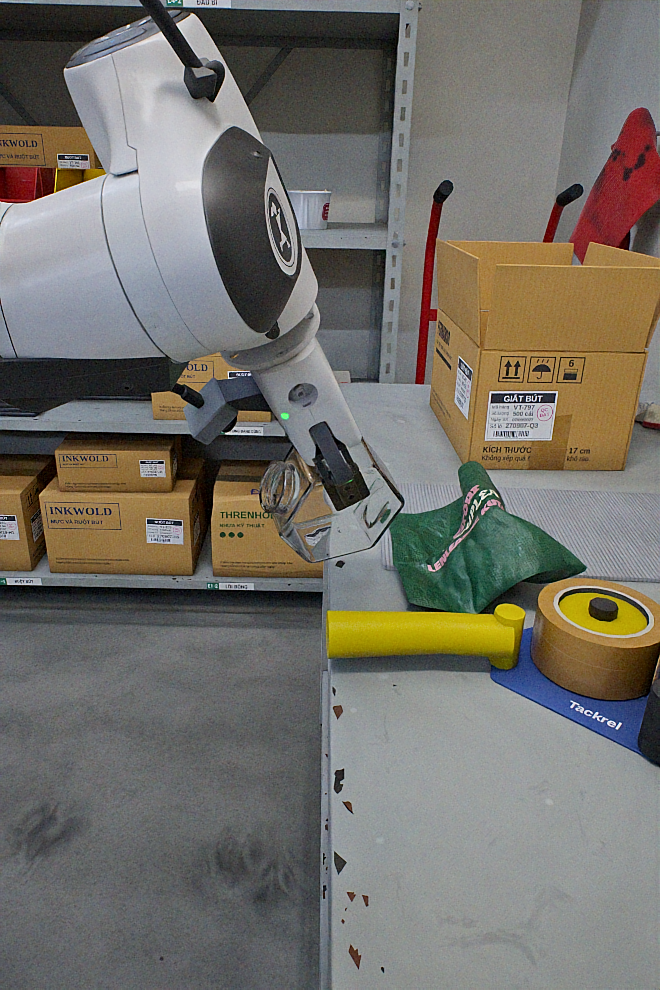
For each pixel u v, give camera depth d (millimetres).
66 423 1840
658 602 689
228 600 2157
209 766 1556
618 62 1657
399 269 1679
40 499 1949
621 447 983
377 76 1979
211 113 352
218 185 319
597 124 1778
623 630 559
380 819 450
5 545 2013
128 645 1943
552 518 842
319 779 1530
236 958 1178
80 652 1910
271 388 492
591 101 1822
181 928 1223
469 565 680
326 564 1500
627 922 391
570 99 1980
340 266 2181
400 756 499
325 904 1095
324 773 1333
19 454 2215
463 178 2081
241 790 1498
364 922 388
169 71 341
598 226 1460
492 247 1166
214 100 357
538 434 971
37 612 2076
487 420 961
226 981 1145
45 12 1684
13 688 1773
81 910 1248
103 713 1699
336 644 562
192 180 317
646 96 1507
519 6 1912
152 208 318
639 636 546
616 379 944
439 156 2058
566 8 1913
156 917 1240
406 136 1567
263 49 1954
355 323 2249
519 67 1969
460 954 373
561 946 378
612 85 1689
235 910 1255
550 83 1984
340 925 386
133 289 326
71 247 326
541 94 1994
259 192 330
